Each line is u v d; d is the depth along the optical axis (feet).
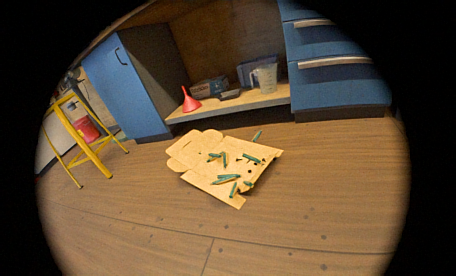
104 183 3.888
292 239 1.656
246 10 3.499
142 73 3.411
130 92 3.661
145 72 3.486
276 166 2.517
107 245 2.339
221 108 3.425
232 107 3.337
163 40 3.939
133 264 1.975
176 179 3.059
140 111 3.989
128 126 4.484
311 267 1.408
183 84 4.802
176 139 4.440
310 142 2.690
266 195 2.172
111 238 2.426
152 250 2.058
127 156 4.671
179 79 4.622
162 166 3.581
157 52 3.780
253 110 4.334
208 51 4.463
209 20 3.872
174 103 4.444
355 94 2.419
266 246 1.687
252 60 3.997
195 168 2.901
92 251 2.330
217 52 4.424
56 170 6.667
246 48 4.157
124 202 3.026
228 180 2.475
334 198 1.831
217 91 4.329
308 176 2.188
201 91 4.434
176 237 2.105
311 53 2.244
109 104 4.094
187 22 4.018
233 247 1.787
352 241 1.438
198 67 4.868
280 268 1.490
